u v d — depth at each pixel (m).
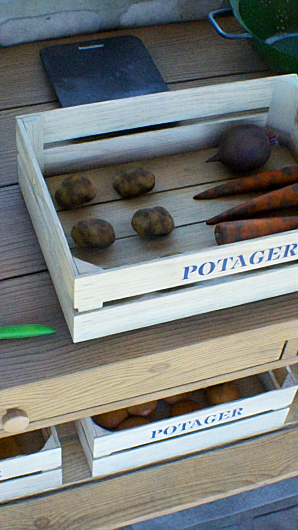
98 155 1.192
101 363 1.011
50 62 1.341
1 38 1.390
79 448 1.670
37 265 1.099
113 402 1.169
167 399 1.717
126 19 1.443
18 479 1.541
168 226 1.118
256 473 1.660
